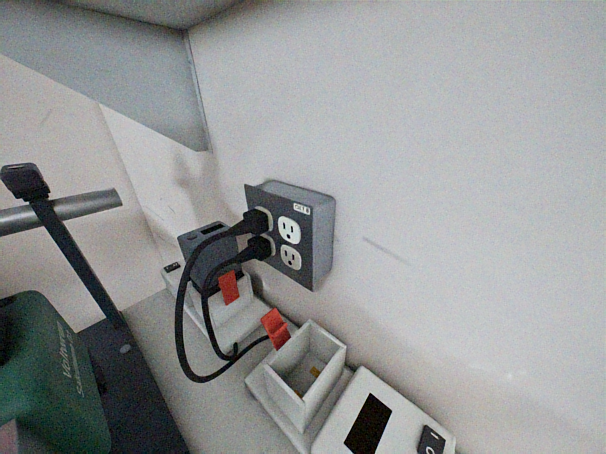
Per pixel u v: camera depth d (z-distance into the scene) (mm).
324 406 282
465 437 255
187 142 366
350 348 340
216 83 314
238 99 295
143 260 1123
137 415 282
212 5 239
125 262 1064
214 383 325
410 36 152
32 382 148
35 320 194
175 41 313
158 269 1194
